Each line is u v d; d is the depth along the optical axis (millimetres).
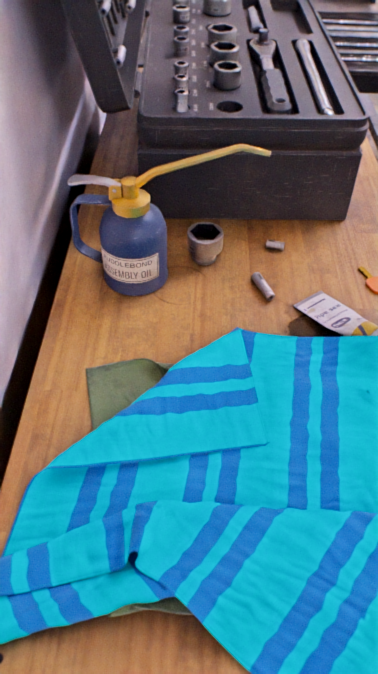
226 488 510
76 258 738
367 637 420
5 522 487
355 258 749
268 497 504
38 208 771
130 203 622
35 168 752
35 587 440
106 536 465
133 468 521
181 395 566
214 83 766
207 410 564
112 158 918
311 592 434
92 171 889
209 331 650
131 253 642
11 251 663
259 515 472
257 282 697
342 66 818
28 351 743
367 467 526
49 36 802
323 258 748
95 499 499
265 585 435
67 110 925
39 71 757
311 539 458
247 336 641
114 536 464
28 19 703
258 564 444
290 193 773
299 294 697
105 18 791
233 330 625
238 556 447
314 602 430
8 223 650
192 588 425
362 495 507
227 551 451
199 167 743
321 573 443
